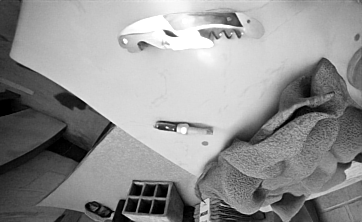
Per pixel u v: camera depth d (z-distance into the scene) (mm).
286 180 201
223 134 203
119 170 381
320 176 217
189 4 91
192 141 207
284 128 107
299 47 124
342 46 123
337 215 502
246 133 206
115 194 508
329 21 105
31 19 85
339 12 99
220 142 215
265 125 120
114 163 354
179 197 532
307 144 158
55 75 110
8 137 880
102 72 117
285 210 292
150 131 184
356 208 477
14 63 780
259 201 220
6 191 936
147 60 119
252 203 202
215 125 189
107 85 128
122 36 87
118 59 112
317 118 103
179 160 238
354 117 154
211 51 122
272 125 115
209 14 87
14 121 925
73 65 107
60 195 503
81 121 1184
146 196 396
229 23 93
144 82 134
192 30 100
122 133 279
